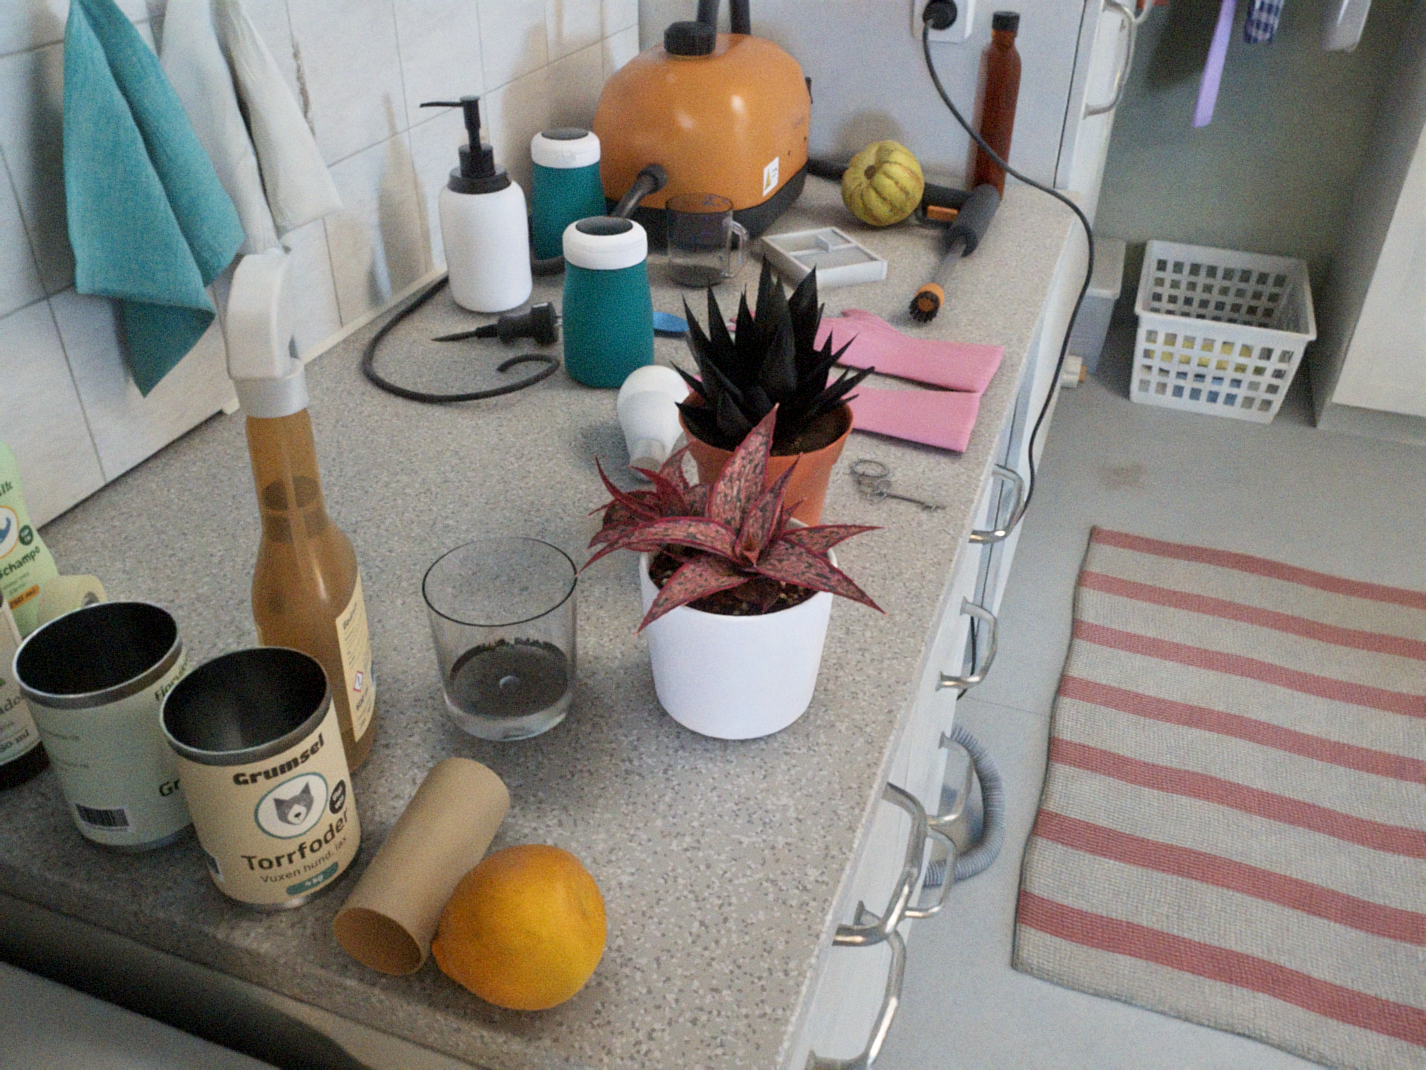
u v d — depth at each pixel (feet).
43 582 2.459
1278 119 9.998
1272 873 5.739
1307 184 10.178
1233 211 10.489
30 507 2.730
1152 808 6.072
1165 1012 5.100
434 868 1.808
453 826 1.872
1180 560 7.910
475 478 3.006
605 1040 1.717
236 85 2.948
